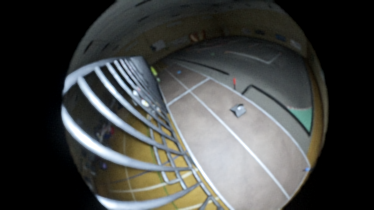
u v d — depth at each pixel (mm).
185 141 915
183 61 5558
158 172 1404
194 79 1698
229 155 668
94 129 5115
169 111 1323
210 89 1334
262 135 645
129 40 6604
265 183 324
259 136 655
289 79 1598
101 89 7581
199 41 12345
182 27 9259
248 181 429
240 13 5375
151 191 1063
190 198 897
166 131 2093
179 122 1118
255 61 2894
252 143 647
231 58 3641
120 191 888
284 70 1934
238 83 2329
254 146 620
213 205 695
